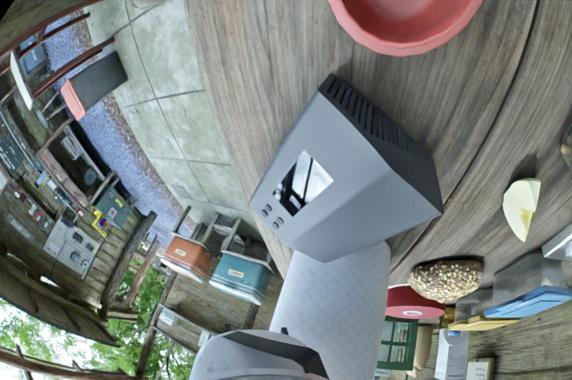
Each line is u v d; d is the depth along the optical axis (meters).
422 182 0.096
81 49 0.543
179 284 2.167
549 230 0.134
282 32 0.083
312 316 0.165
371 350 0.159
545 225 0.131
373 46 0.060
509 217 0.128
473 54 0.065
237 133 0.150
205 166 1.570
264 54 0.095
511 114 0.080
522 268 0.207
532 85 0.059
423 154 0.116
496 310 0.190
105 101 1.062
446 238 0.196
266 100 0.122
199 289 2.159
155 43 0.690
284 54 0.094
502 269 0.219
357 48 0.084
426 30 0.054
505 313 0.184
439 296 0.233
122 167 1.981
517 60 0.054
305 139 0.098
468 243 0.193
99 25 0.444
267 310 2.061
